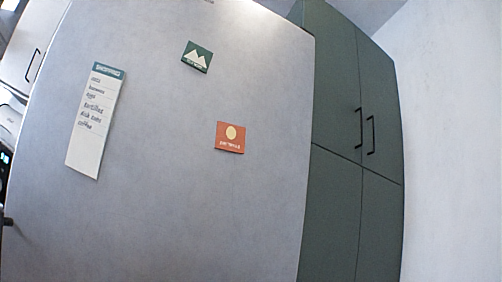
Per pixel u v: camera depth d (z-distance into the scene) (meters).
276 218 0.486
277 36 0.605
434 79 0.775
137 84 0.445
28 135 0.322
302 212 0.511
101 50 0.429
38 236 0.292
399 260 0.773
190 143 0.459
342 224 0.697
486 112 0.455
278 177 0.510
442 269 0.547
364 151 0.808
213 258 0.422
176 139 0.451
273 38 0.598
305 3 0.883
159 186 0.418
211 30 0.537
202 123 0.477
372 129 0.856
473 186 0.488
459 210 0.539
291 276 0.466
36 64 0.665
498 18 0.348
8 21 0.579
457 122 0.616
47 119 0.350
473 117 0.527
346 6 1.222
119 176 0.394
